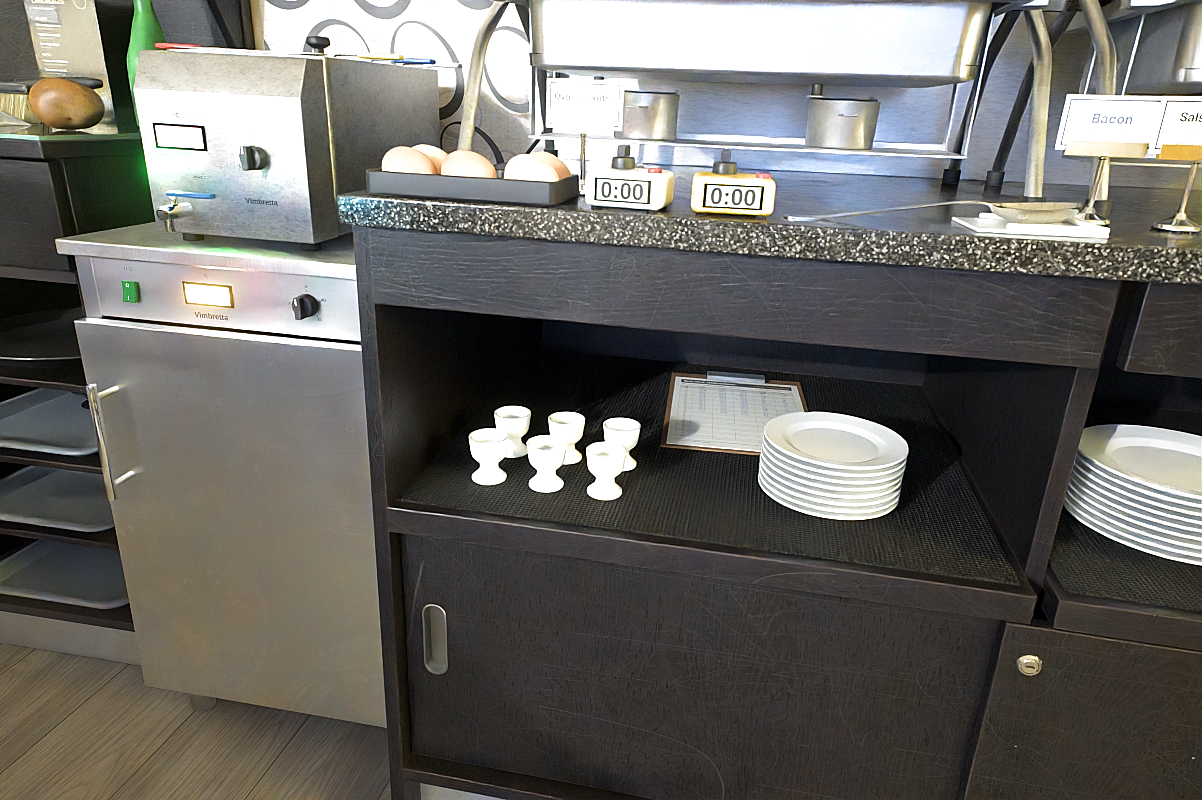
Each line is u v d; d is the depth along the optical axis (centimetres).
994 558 87.4
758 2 87.8
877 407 130.7
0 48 154.1
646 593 93.1
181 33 146.2
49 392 154.6
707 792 101.1
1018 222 73.8
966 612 83.4
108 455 108.7
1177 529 86.2
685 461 107.8
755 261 75.6
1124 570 86.4
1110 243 67.8
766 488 97.0
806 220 75.2
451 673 102.9
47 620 146.1
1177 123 74.4
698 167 135.1
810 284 75.3
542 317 81.6
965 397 114.9
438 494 96.1
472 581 97.4
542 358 148.3
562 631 97.3
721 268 76.4
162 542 117.1
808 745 95.7
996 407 100.6
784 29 88.3
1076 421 79.3
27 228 113.5
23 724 131.9
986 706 86.9
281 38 145.9
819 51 88.5
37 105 116.4
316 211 100.2
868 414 127.5
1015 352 73.8
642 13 90.5
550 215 75.9
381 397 88.7
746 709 95.8
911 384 143.3
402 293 83.8
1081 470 92.3
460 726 105.5
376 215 79.3
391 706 103.5
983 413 105.6
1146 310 70.5
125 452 112.8
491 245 80.1
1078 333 72.2
